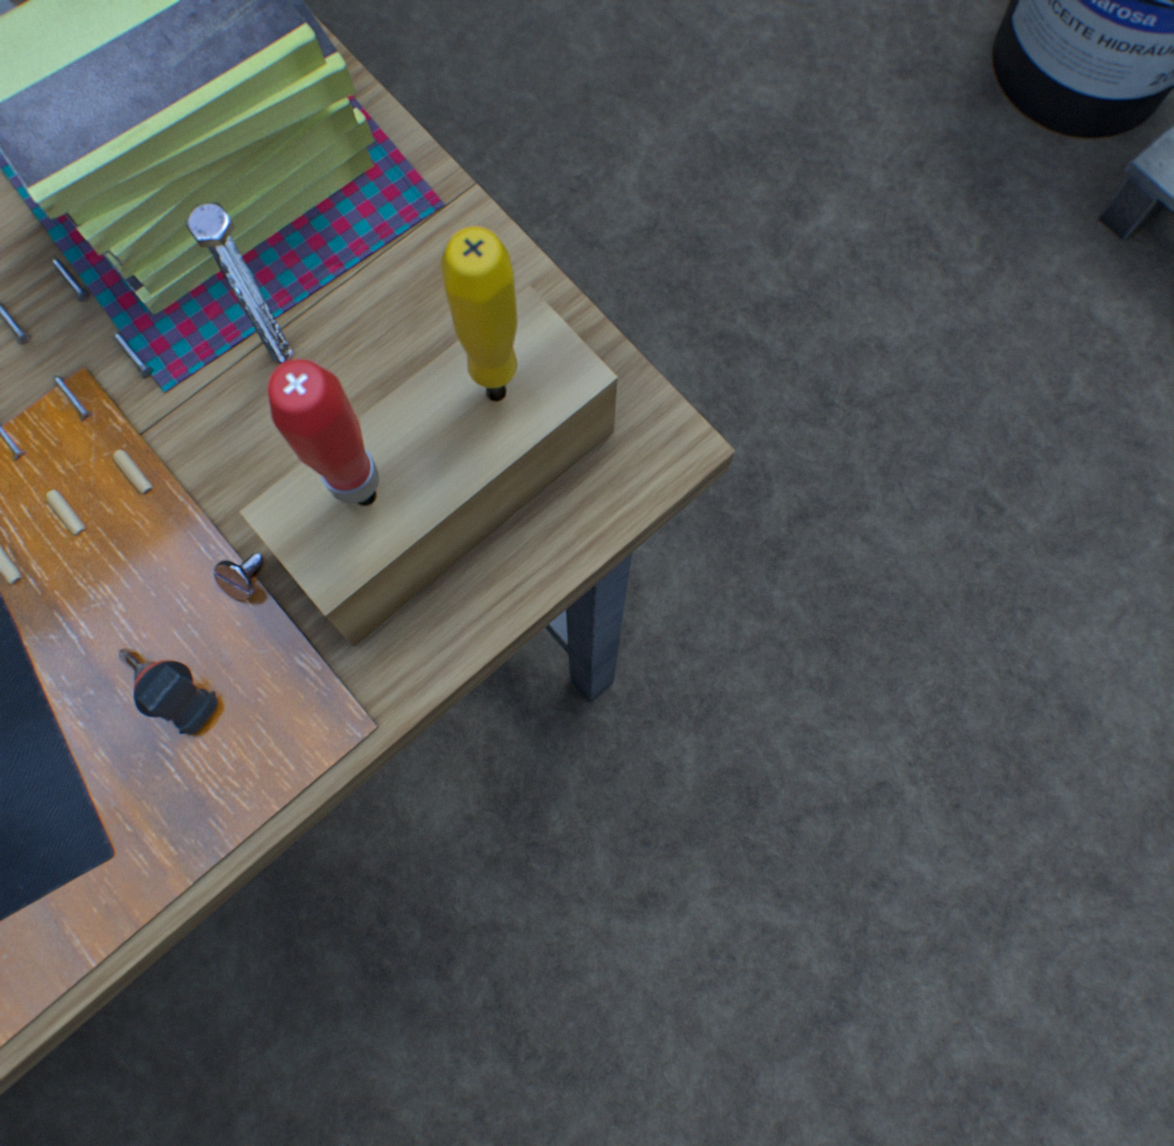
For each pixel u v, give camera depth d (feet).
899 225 5.141
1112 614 4.637
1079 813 4.415
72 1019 1.819
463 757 4.470
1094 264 5.088
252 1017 4.201
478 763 4.463
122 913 1.848
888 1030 4.194
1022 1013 4.212
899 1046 4.179
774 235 5.125
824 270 5.076
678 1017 4.205
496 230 2.213
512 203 5.168
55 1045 1.875
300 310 2.164
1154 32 4.577
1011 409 4.890
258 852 1.884
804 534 4.730
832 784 4.444
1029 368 4.944
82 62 1.842
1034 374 4.936
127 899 1.854
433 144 2.267
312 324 2.155
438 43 5.411
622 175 5.210
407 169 2.245
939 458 4.826
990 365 4.948
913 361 4.952
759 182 5.202
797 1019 4.204
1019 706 4.531
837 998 4.225
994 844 4.381
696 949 4.272
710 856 4.366
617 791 4.434
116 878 1.863
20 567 2.011
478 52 5.397
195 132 1.856
